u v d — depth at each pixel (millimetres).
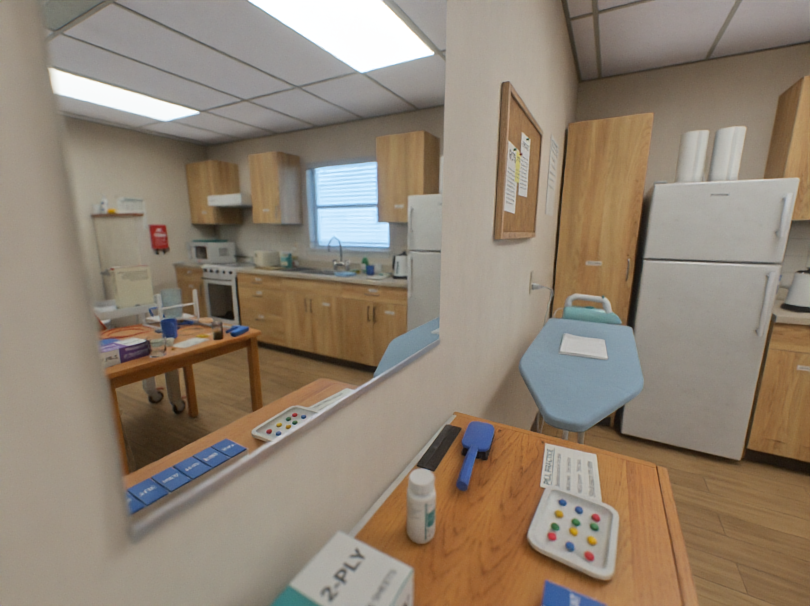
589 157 2223
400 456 712
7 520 231
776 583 1382
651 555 525
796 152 1966
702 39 2072
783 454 2004
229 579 385
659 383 2181
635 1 1737
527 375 1133
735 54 2233
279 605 383
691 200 1961
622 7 1775
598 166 2208
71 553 262
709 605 1299
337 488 539
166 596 327
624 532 565
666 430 2206
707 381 2065
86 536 269
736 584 1377
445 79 719
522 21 1168
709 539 1579
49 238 235
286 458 441
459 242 875
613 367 1204
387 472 672
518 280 1513
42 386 239
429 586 477
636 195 2141
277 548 443
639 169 2112
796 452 1975
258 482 406
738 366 1986
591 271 2325
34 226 228
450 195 799
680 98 2410
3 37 209
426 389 791
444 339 853
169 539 324
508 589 473
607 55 2267
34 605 247
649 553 528
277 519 438
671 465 2080
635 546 540
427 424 815
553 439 817
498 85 1017
